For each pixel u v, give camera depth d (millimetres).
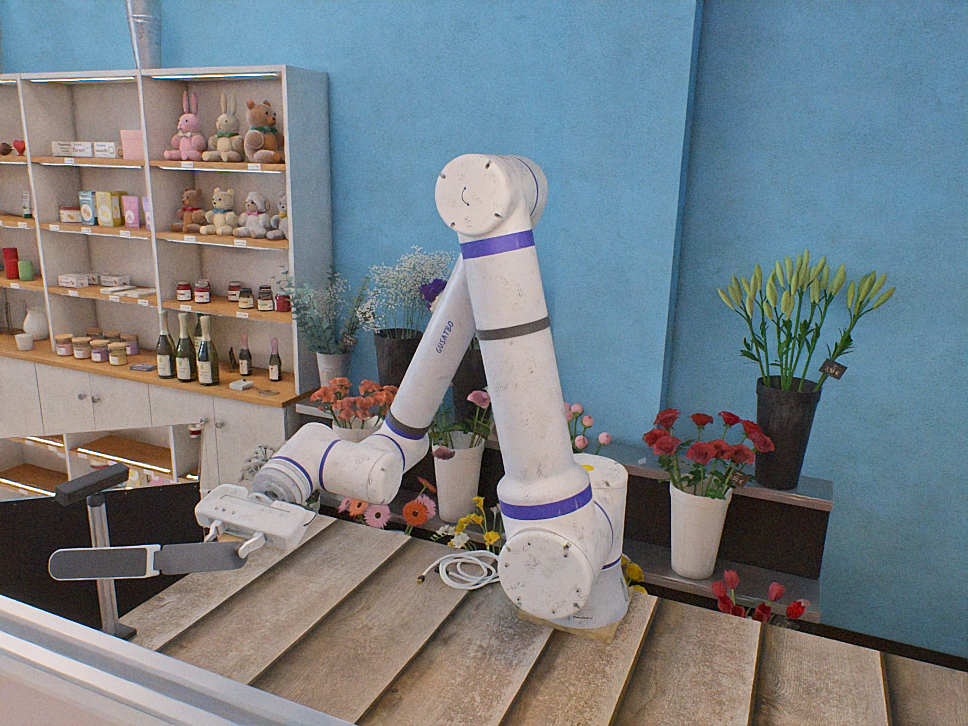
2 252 4322
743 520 2552
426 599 1531
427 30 2986
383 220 3266
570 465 1230
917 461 2621
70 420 3837
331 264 3412
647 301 2726
